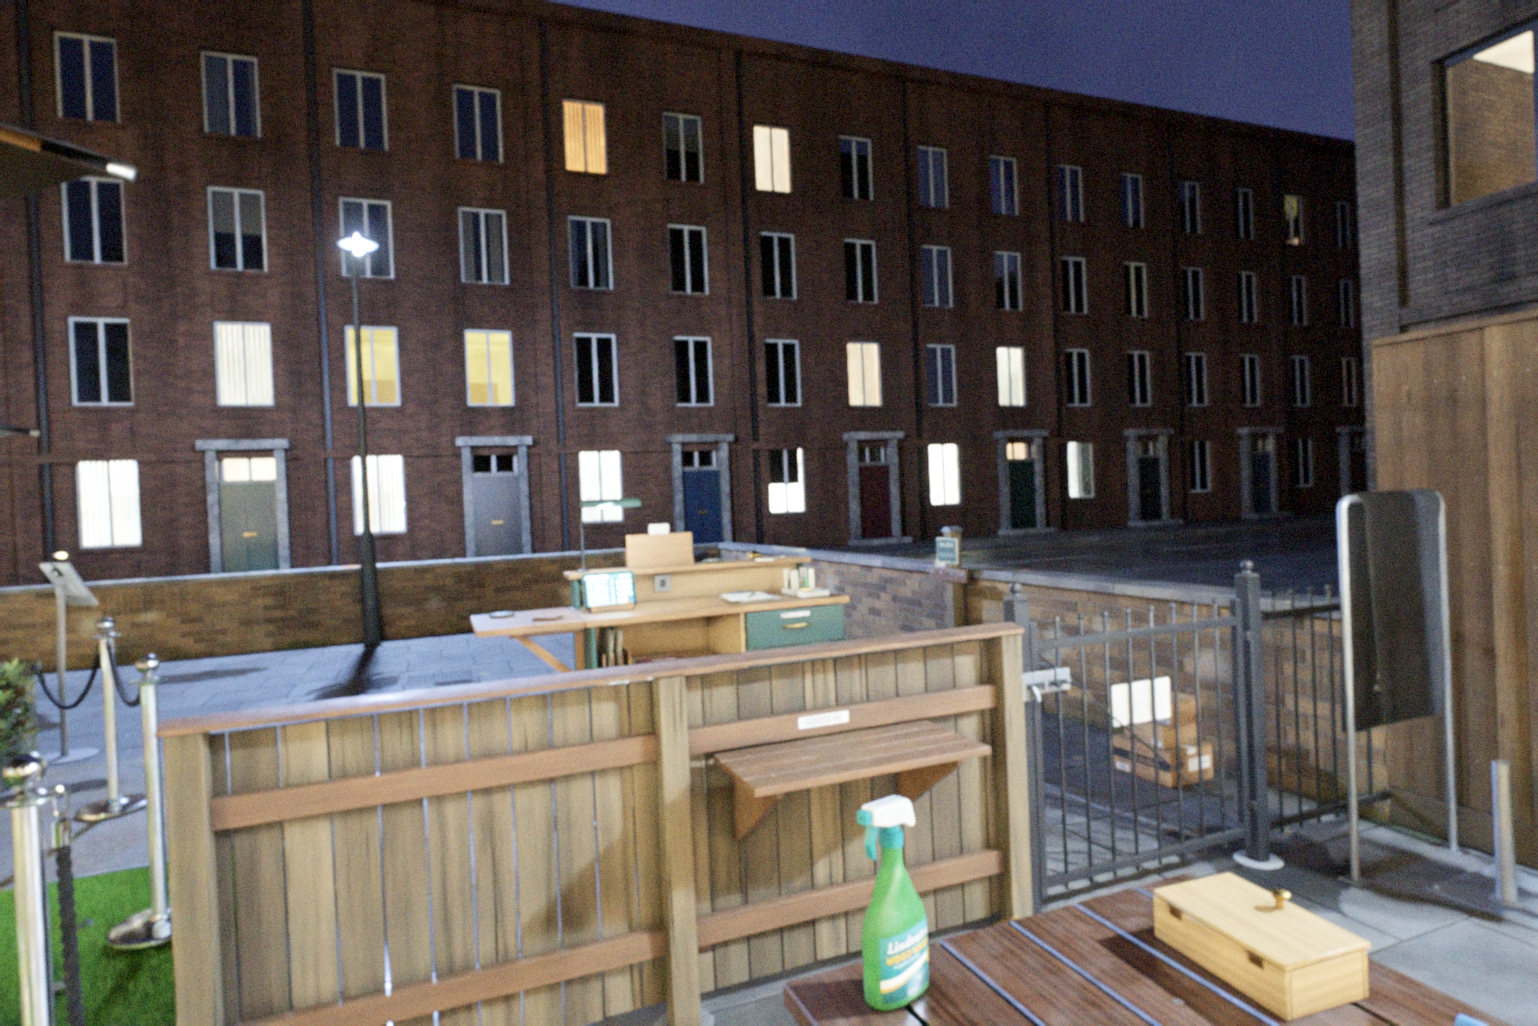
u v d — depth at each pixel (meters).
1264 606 4.000
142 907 3.271
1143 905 1.397
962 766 2.772
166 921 3.050
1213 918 1.207
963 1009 1.138
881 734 2.532
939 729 2.558
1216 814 3.708
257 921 2.028
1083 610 5.155
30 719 4.907
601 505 4.105
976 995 1.168
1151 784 4.114
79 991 1.808
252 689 7.436
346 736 2.102
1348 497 3.031
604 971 2.334
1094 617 5.072
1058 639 2.891
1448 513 3.289
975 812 2.789
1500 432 3.116
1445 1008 1.095
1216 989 1.161
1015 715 2.760
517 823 2.252
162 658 9.221
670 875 2.328
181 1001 1.907
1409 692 3.080
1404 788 3.484
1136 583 4.842
